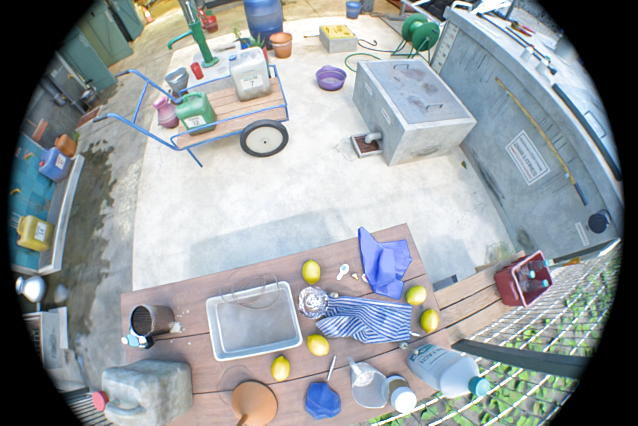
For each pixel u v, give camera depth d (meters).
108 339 1.201
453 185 1.656
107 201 1.670
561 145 0.867
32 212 1.310
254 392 0.479
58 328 1.171
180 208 1.616
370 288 0.616
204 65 1.909
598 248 0.916
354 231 1.521
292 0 3.441
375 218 1.555
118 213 1.615
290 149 1.807
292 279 0.631
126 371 0.368
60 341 1.138
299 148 1.809
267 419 0.456
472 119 1.380
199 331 0.570
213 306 0.586
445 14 1.307
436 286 1.320
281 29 2.320
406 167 1.723
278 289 0.583
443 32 1.434
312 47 2.505
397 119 1.366
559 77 0.936
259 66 1.372
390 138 1.543
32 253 1.246
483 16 1.184
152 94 2.281
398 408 0.407
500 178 1.443
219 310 0.592
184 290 0.617
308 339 0.535
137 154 1.873
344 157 1.765
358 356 0.544
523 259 0.886
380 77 1.537
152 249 1.486
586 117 0.696
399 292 0.604
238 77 1.398
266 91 1.592
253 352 0.525
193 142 1.471
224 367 0.532
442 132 1.420
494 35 1.062
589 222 0.713
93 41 2.311
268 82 1.533
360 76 1.694
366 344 0.556
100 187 1.739
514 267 0.825
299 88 2.134
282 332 0.570
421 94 1.463
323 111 1.983
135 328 0.483
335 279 0.629
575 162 0.801
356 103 1.973
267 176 1.707
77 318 1.239
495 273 0.972
